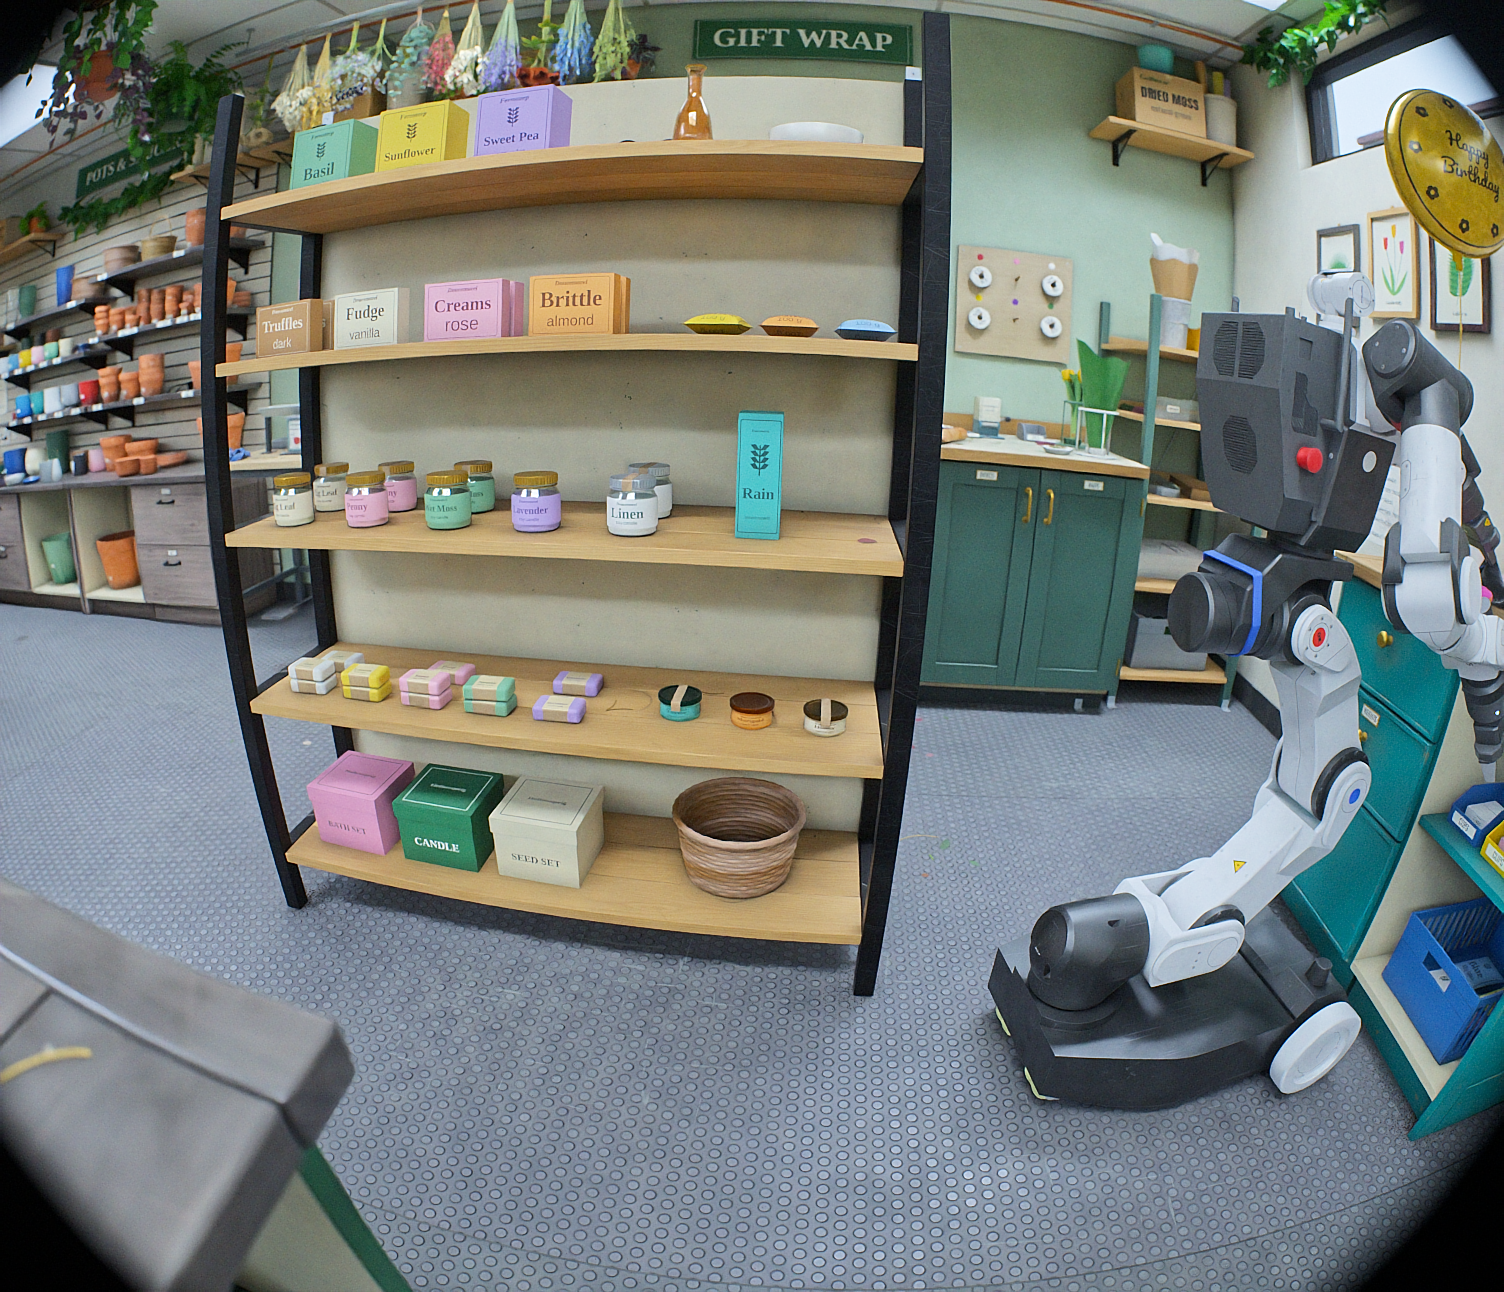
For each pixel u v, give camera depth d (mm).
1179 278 2517
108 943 260
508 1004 1399
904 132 1308
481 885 1514
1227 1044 1050
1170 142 2549
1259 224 2542
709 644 1678
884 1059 1307
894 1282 847
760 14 2719
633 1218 960
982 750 2507
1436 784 1105
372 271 1499
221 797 1964
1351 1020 1011
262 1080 217
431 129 1163
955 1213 964
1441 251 1449
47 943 245
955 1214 962
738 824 1711
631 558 1252
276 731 2388
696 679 1646
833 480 1554
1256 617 975
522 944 1577
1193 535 3171
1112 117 2474
